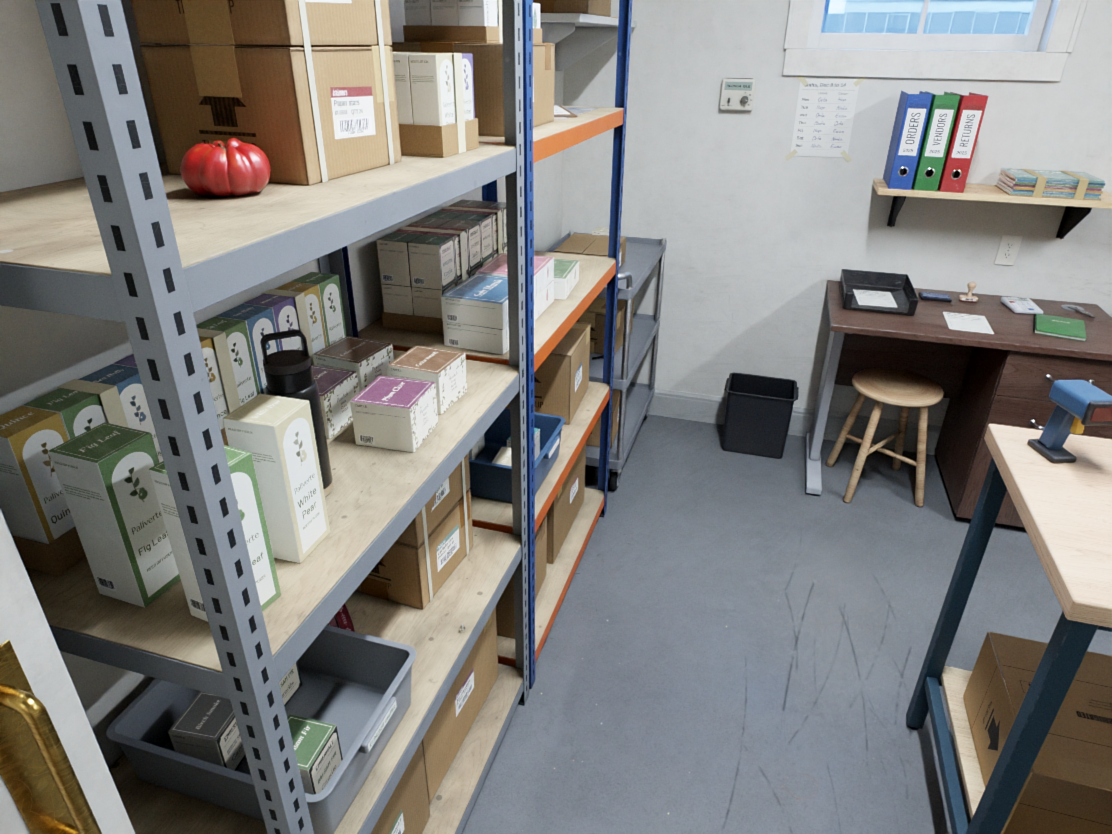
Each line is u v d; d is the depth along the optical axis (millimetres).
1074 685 1537
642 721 1967
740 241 3112
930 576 2516
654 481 3043
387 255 1694
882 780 1817
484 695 1885
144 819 1129
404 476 1174
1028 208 2750
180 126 992
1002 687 1544
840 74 2723
